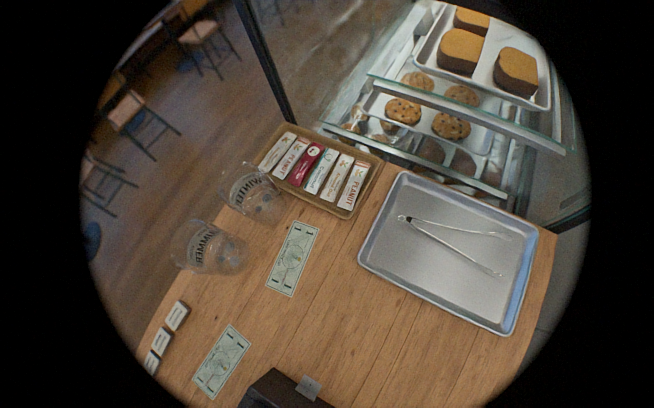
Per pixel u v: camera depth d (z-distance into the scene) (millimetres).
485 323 383
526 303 392
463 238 457
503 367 353
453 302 413
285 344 419
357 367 390
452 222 473
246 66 2217
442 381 362
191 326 448
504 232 450
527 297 396
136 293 1415
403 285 416
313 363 401
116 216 1692
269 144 588
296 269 473
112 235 1627
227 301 462
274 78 493
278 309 446
